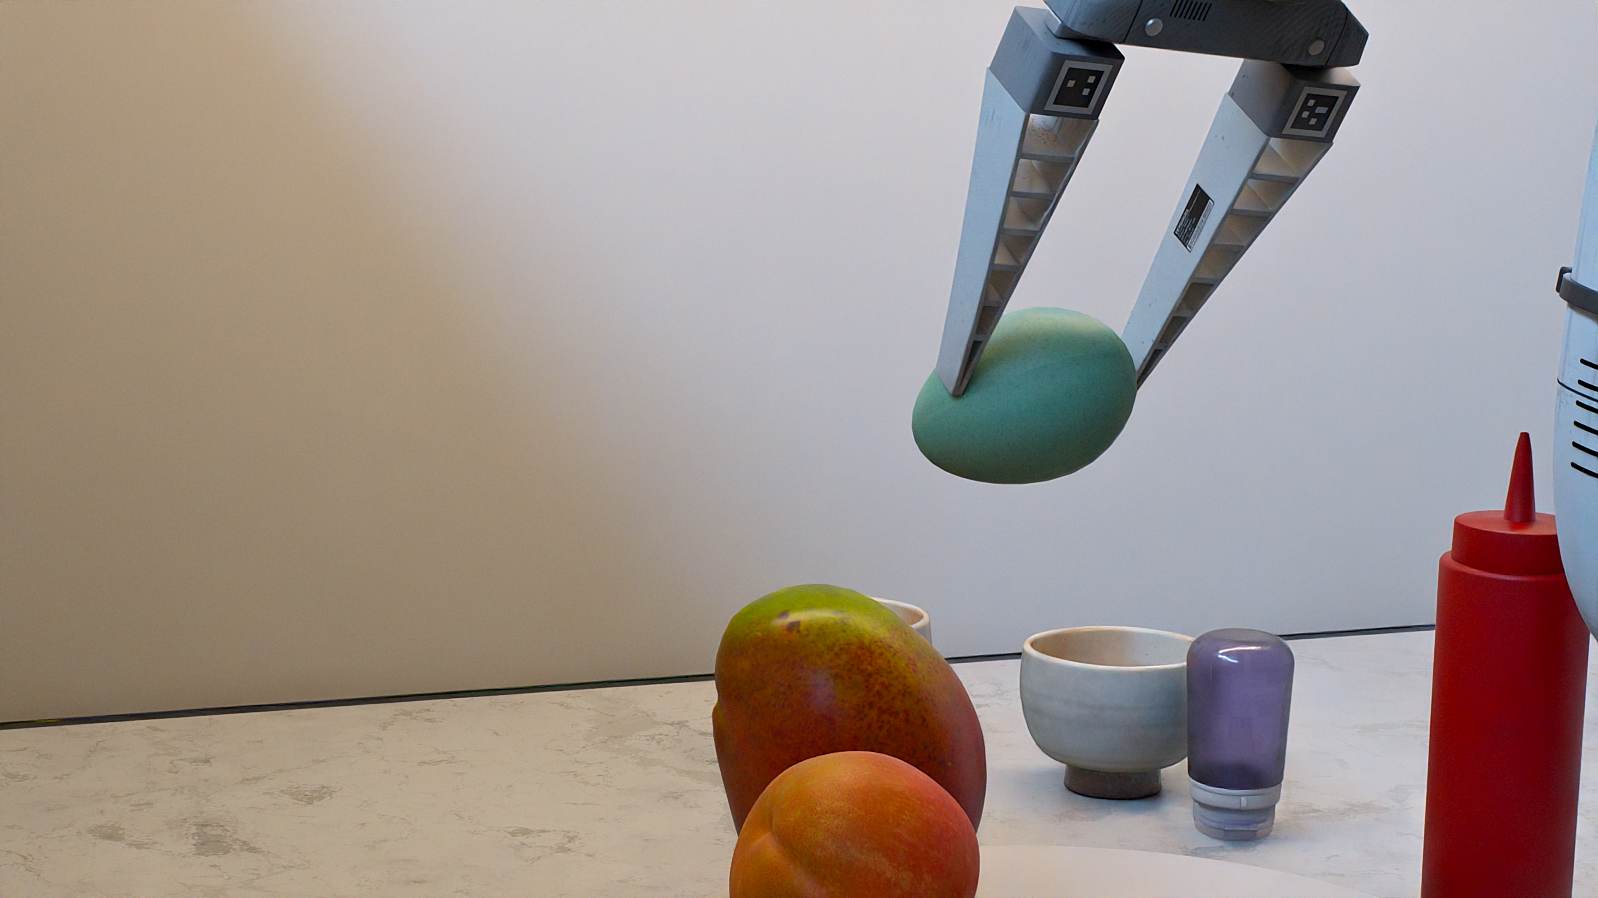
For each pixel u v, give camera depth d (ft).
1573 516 1.963
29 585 4.449
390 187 4.549
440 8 4.532
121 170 4.399
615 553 4.779
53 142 4.357
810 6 4.748
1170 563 5.153
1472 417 5.329
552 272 4.664
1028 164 2.881
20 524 4.429
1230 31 2.773
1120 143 4.987
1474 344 5.306
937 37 4.836
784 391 4.839
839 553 4.922
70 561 4.465
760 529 4.863
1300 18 2.800
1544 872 3.247
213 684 4.575
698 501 4.816
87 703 4.509
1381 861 3.837
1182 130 5.025
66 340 4.410
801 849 2.911
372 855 3.791
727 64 4.713
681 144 4.707
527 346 4.669
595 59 4.634
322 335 4.548
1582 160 5.325
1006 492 5.015
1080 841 3.908
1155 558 5.140
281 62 4.458
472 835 3.891
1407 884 3.736
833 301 4.845
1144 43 2.738
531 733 4.445
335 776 4.178
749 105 4.738
